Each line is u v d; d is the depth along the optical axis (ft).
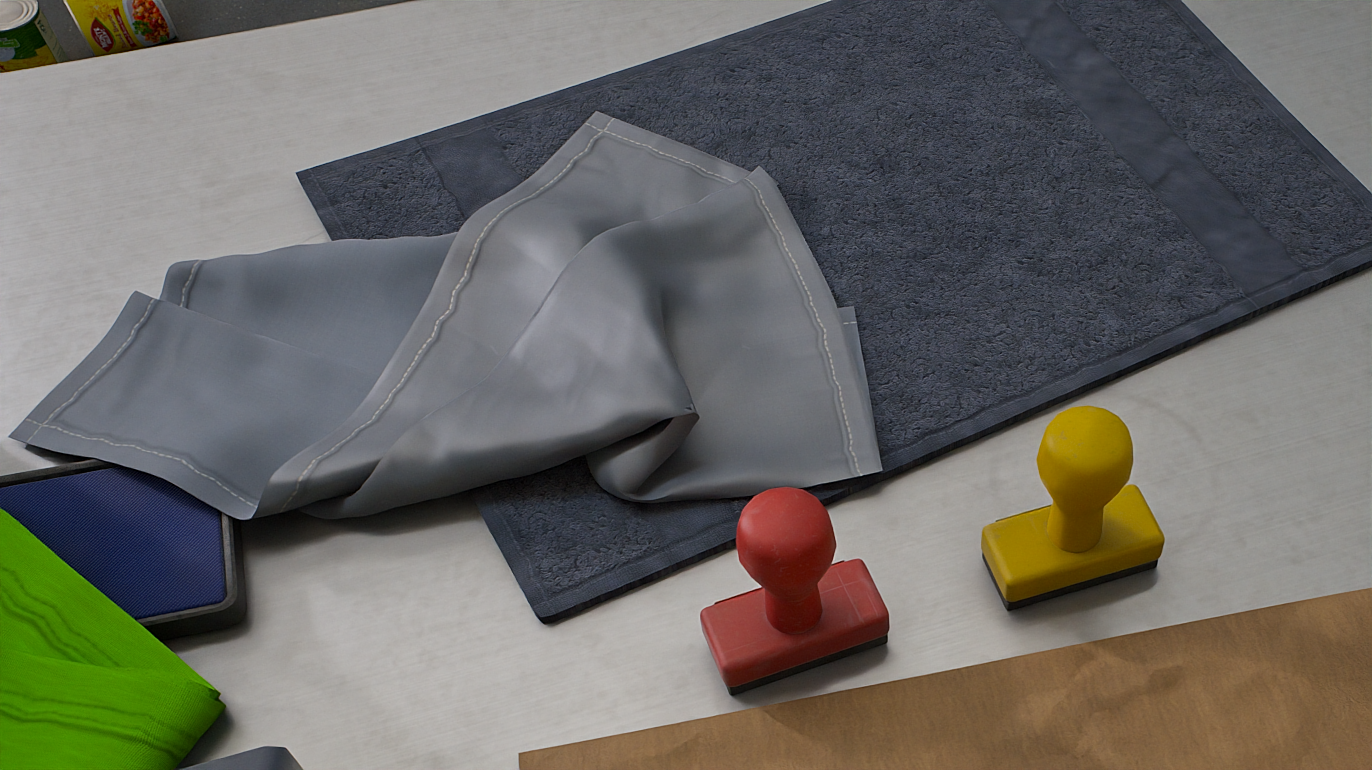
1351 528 1.725
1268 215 1.959
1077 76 2.092
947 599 1.670
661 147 2.004
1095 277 1.902
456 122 2.050
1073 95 2.073
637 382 1.684
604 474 1.695
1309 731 1.583
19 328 1.851
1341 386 1.832
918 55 2.109
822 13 2.151
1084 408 1.526
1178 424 1.800
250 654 1.624
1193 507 1.738
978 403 1.794
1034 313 1.869
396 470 1.669
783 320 1.850
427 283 1.852
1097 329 1.857
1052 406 1.813
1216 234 1.941
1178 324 1.863
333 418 1.767
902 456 1.752
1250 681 1.613
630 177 1.974
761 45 2.115
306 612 1.651
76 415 1.762
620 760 1.557
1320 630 1.645
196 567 1.637
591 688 1.607
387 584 1.671
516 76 2.098
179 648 1.626
